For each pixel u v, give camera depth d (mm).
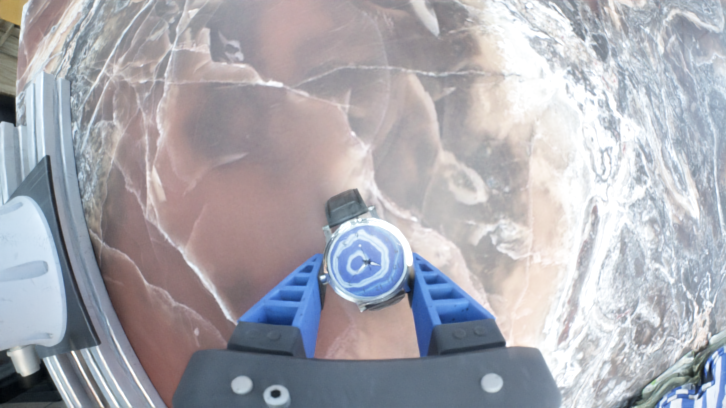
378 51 182
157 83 189
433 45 180
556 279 177
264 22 185
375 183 182
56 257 146
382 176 182
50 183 150
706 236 167
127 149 191
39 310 125
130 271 192
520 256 179
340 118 183
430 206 181
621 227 174
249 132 186
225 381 56
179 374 191
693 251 168
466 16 178
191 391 52
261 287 186
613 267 174
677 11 164
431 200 181
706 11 160
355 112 183
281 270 185
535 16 176
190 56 188
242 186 186
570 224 177
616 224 174
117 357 174
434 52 180
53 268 141
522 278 179
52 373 158
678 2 164
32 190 149
